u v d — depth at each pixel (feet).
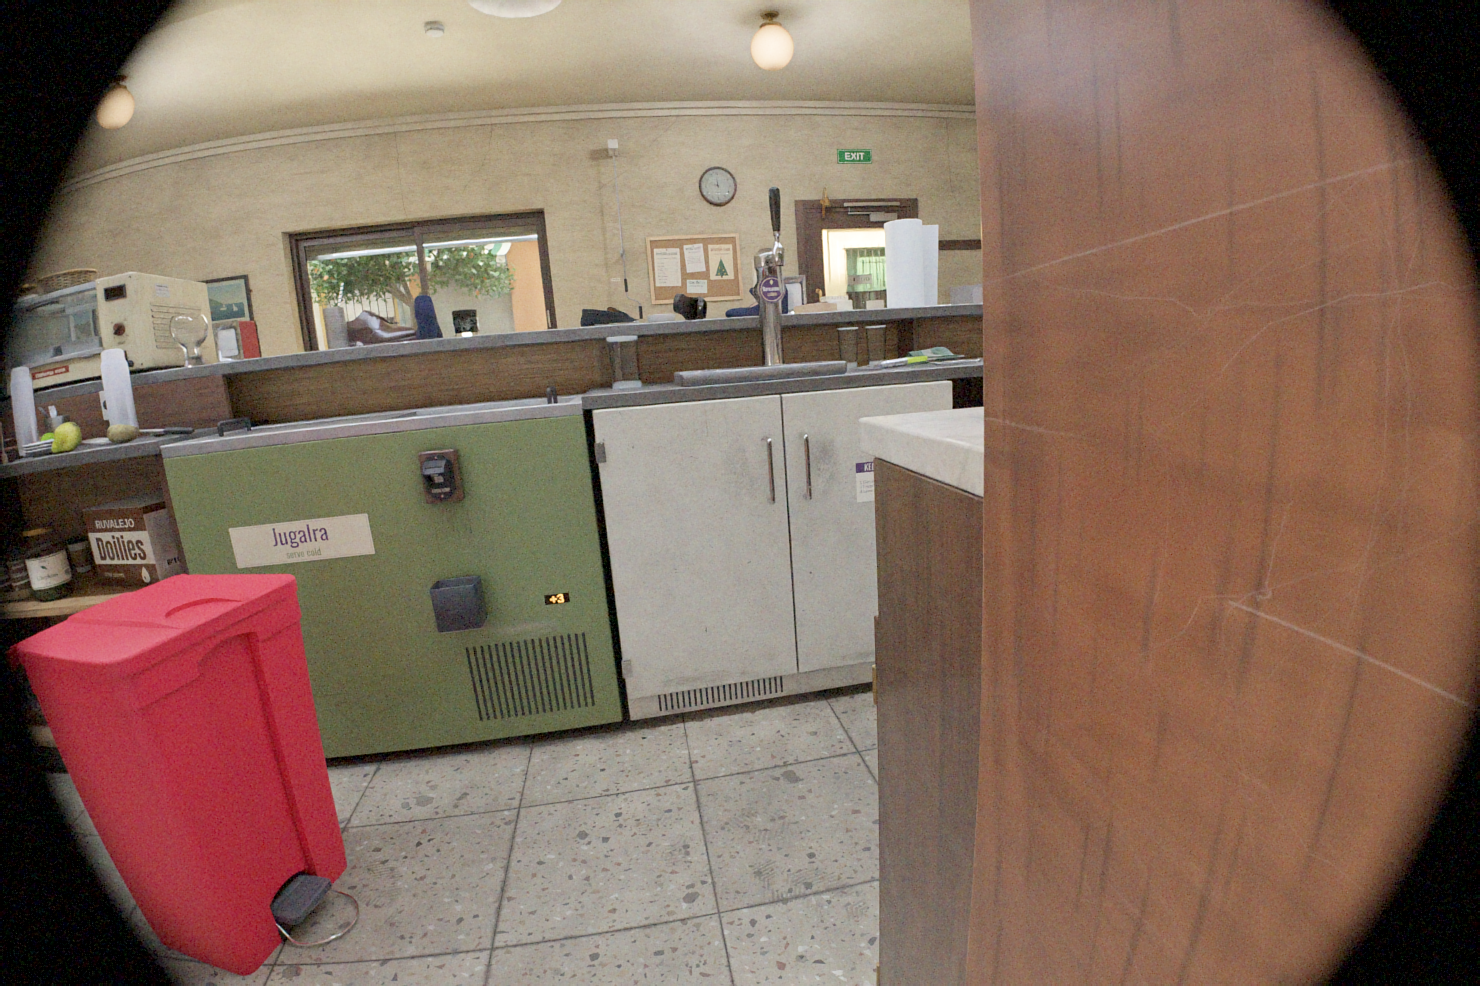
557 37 12.021
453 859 4.201
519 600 5.306
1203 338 0.228
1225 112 0.201
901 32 12.845
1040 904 0.372
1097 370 0.288
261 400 6.203
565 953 3.438
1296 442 0.195
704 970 3.301
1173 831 0.262
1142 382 0.262
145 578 5.069
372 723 5.271
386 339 6.469
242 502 4.744
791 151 16.964
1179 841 0.258
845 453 5.495
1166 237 0.238
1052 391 0.322
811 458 5.447
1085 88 0.266
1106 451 0.289
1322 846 0.189
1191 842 0.251
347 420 5.426
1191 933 0.250
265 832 3.472
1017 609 0.376
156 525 5.047
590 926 3.628
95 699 2.642
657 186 16.529
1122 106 0.247
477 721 5.439
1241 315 0.210
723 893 3.841
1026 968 0.390
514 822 4.574
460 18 10.786
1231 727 0.230
